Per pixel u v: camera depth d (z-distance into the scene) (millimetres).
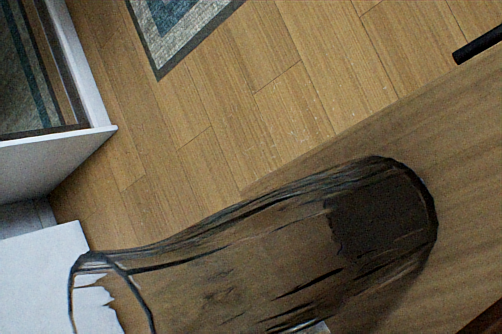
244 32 1499
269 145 1510
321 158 393
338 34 1304
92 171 2143
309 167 402
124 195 2022
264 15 1443
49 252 2140
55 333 2035
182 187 1790
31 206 2390
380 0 1216
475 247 328
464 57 433
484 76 307
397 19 1197
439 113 329
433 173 338
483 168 317
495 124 308
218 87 1602
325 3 1312
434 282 350
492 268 323
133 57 1845
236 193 1628
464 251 333
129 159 1961
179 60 1692
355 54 1283
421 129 339
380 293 380
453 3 1108
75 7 2032
